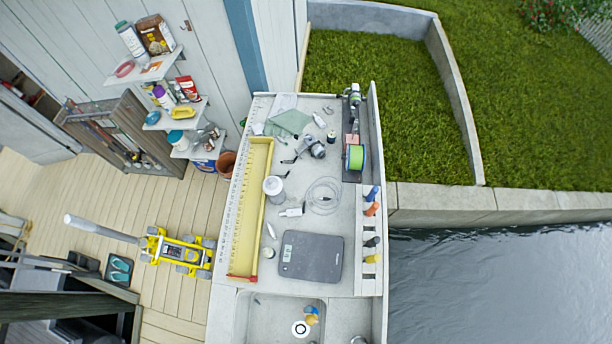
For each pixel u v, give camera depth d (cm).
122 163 181.1
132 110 117.5
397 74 262.0
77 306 111.9
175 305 138.8
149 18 70.9
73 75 95.5
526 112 222.5
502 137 211.2
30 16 55.0
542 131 216.5
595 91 241.9
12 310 63.6
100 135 150.3
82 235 158.3
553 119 219.2
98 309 132.3
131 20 71.6
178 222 169.5
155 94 97.1
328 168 91.3
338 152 94.7
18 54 71.3
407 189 197.9
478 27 267.2
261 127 95.6
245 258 74.8
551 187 193.1
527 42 268.7
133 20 71.9
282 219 81.9
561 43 279.9
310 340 74.9
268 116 102.6
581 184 189.8
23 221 154.7
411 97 248.9
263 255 71.8
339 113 104.4
